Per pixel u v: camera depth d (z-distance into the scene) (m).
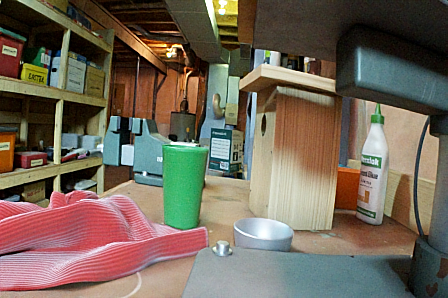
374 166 0.505
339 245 0.391
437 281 0.154
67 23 2.179
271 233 0.387
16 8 1.736
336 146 0.457
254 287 0.203
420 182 0.454
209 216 0.489
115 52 6.725
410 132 0.609
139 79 8.011
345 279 0.217
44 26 2.239
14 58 1.589
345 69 0.171
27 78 1.782
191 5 3.134
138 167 0.702
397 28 0.140
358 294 0.190
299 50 0.237
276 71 0.414
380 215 0.498
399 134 0.659
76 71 2.513
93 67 2.854
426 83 0.148
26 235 0.220
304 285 0.208
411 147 0.597
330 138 0.455
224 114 5.765
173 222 0.408
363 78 0.153
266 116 0.489
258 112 0.543
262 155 0.500
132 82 8.007
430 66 0.147
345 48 0.171
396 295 0.181
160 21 4.480
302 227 0.458
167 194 0.409
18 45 1.606
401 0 0.109
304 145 0.448
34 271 0.211
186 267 0.294
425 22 0.118
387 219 0.549
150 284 0.248
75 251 0.270
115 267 0.247
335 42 0.197
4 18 1.808
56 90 2.161
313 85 0.423
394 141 0.680
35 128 2.582
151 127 0.723
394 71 0.151
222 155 3.481
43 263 0.229
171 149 0.396
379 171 0.495
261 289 0.201
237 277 0.217
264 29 0.202
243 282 0.210
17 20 2.001
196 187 0.409
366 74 0.153
